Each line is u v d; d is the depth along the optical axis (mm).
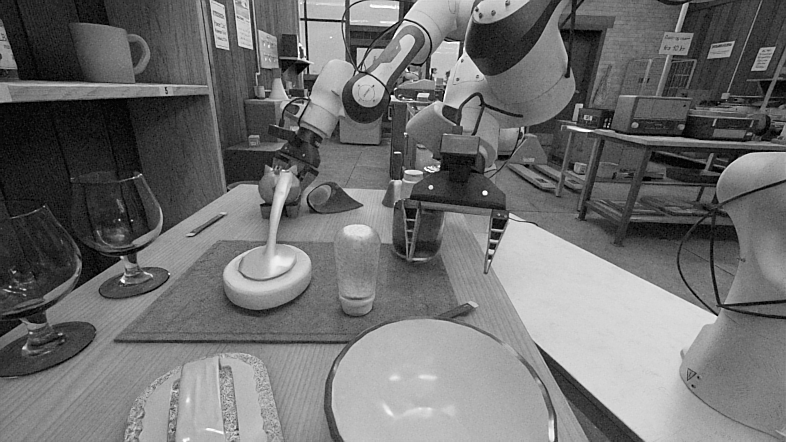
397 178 764
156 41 751
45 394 285
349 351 255
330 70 784
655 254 2401
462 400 277
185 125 816
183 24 739
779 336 469
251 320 377
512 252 1019
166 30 743
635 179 2342
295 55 3847
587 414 563
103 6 727
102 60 589
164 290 431
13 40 557
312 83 6804
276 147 2732
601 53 6295
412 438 255
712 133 2325
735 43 5171
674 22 6113
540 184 3796
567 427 276
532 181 4006
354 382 258
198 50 757
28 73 582
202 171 857
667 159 6205
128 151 812
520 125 481
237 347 344
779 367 477
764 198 471
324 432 264
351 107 718
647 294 831
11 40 554
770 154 491
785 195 450
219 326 366
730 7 5265
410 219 432
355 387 259
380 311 402
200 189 874
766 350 481
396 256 534
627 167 4471
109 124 754
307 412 279
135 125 816
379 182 3901
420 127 445
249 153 2599
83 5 680
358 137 6208
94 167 720
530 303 776
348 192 857
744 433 493
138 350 335
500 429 247
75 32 568
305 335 358
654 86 5895
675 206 2743
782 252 469
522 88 413
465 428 264
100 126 731
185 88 697
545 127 7026
